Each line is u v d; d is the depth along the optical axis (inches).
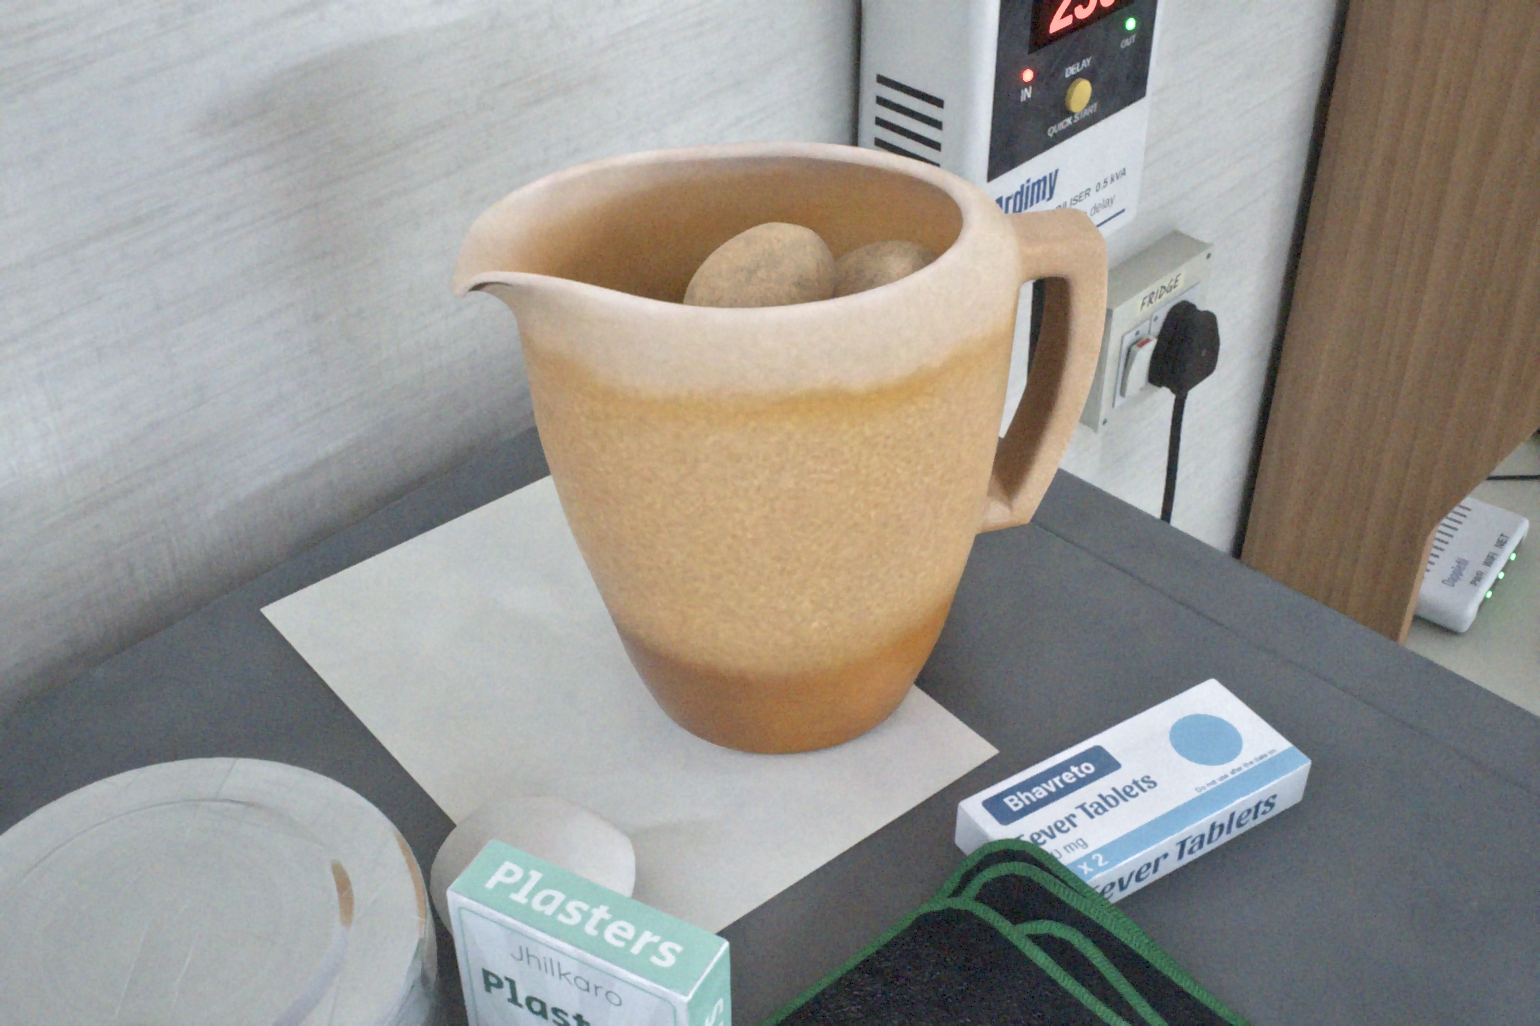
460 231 32.54
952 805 25.40
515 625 28.24
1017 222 23.82
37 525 28.71
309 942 19.64
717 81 35.71
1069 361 24.55
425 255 32.19
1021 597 28.80
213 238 28.80
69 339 27.69
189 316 29.11
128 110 26.74
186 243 28.48
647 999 18.64
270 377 30.85
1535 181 51.48
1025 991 22.56
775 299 22.61
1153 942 22.99
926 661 27.66
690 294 23.10
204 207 28.43
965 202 23.07
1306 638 28.04
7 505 28.15
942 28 36.13
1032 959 22.83
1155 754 25.05
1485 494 70.19
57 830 21.02
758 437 21.89
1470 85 51.55
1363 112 54.32
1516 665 62.74
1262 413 62.81
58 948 19.54
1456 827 25.05
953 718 26.67
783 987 23.01
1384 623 62.53
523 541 29.82
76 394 28.20
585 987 19.10
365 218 30.85
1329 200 56.53
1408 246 55.30
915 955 23.06
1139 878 24.03
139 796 21.44
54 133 26.04
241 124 28.26
